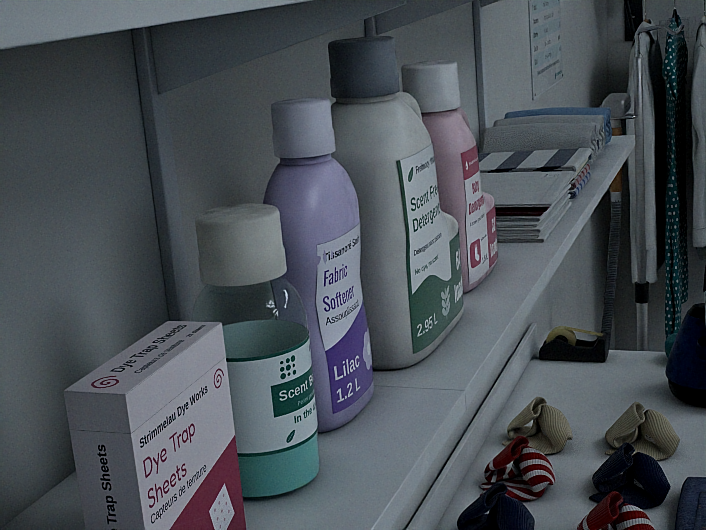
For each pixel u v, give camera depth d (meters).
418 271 1.038
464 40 2.064
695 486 1.851
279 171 0.898
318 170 0.891
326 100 0.896
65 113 0.900
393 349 1.039
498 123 2.052
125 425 0.628
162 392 0.662
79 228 0.920
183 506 0.687
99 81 0.945
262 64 1.247
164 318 1.051
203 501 0.713
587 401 2.321
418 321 1.046
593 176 1.849
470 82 2.109
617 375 2.446
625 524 1.713
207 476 0.718
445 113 1.232
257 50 0.964
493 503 1.782
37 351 0.869
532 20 2.626
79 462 0.645
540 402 2.172
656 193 3.655
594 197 1.703
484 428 2.167
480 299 1.244
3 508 0.832
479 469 2.056
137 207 1.004
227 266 0.776
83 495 0.651
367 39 1.026
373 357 1.045
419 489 1.828
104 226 0.954
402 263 1.022
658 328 4.067
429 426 0.918
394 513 0.805
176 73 0.995
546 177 1.651
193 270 1.103
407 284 1.029
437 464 1.927
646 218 3.432
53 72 0.884
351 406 0.932
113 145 0.966
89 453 0.641
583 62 3.373
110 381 0.643
